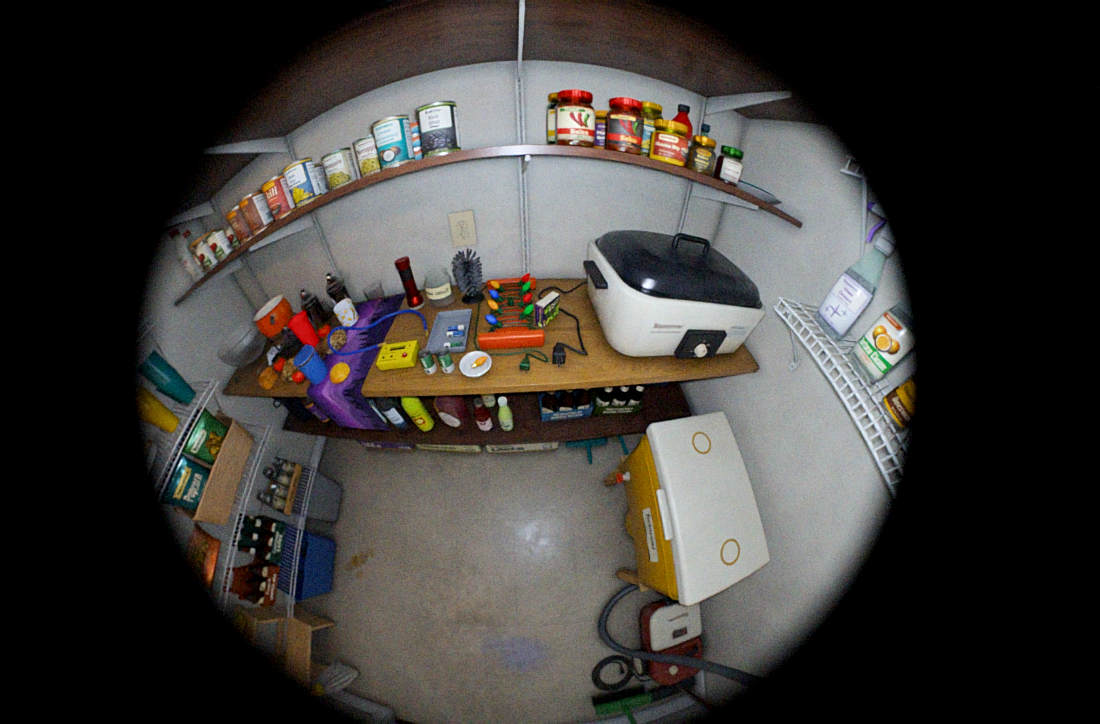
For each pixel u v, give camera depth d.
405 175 0.537
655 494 0.629
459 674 0.518
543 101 0.394
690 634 0.468
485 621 0.741
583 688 0.458
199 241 0.261
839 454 0.242
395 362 0.592
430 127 0.265
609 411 1.012
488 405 1.064
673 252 0.485
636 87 0.327
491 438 0.989
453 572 0.915
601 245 0.584
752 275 0.551
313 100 0.200
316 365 0.555
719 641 0.385
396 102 0.341
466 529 1.077
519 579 0.901
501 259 0.823
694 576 0.378
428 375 0.595
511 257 0.819
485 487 1.236
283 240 0.573
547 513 1.134
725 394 0.766
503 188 0.618
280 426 0.963
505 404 0.869
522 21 0.126
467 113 0.412
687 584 0.370
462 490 1.222
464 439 0.987
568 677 0.511
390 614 0.702
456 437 0.993
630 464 0.858
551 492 1.210
